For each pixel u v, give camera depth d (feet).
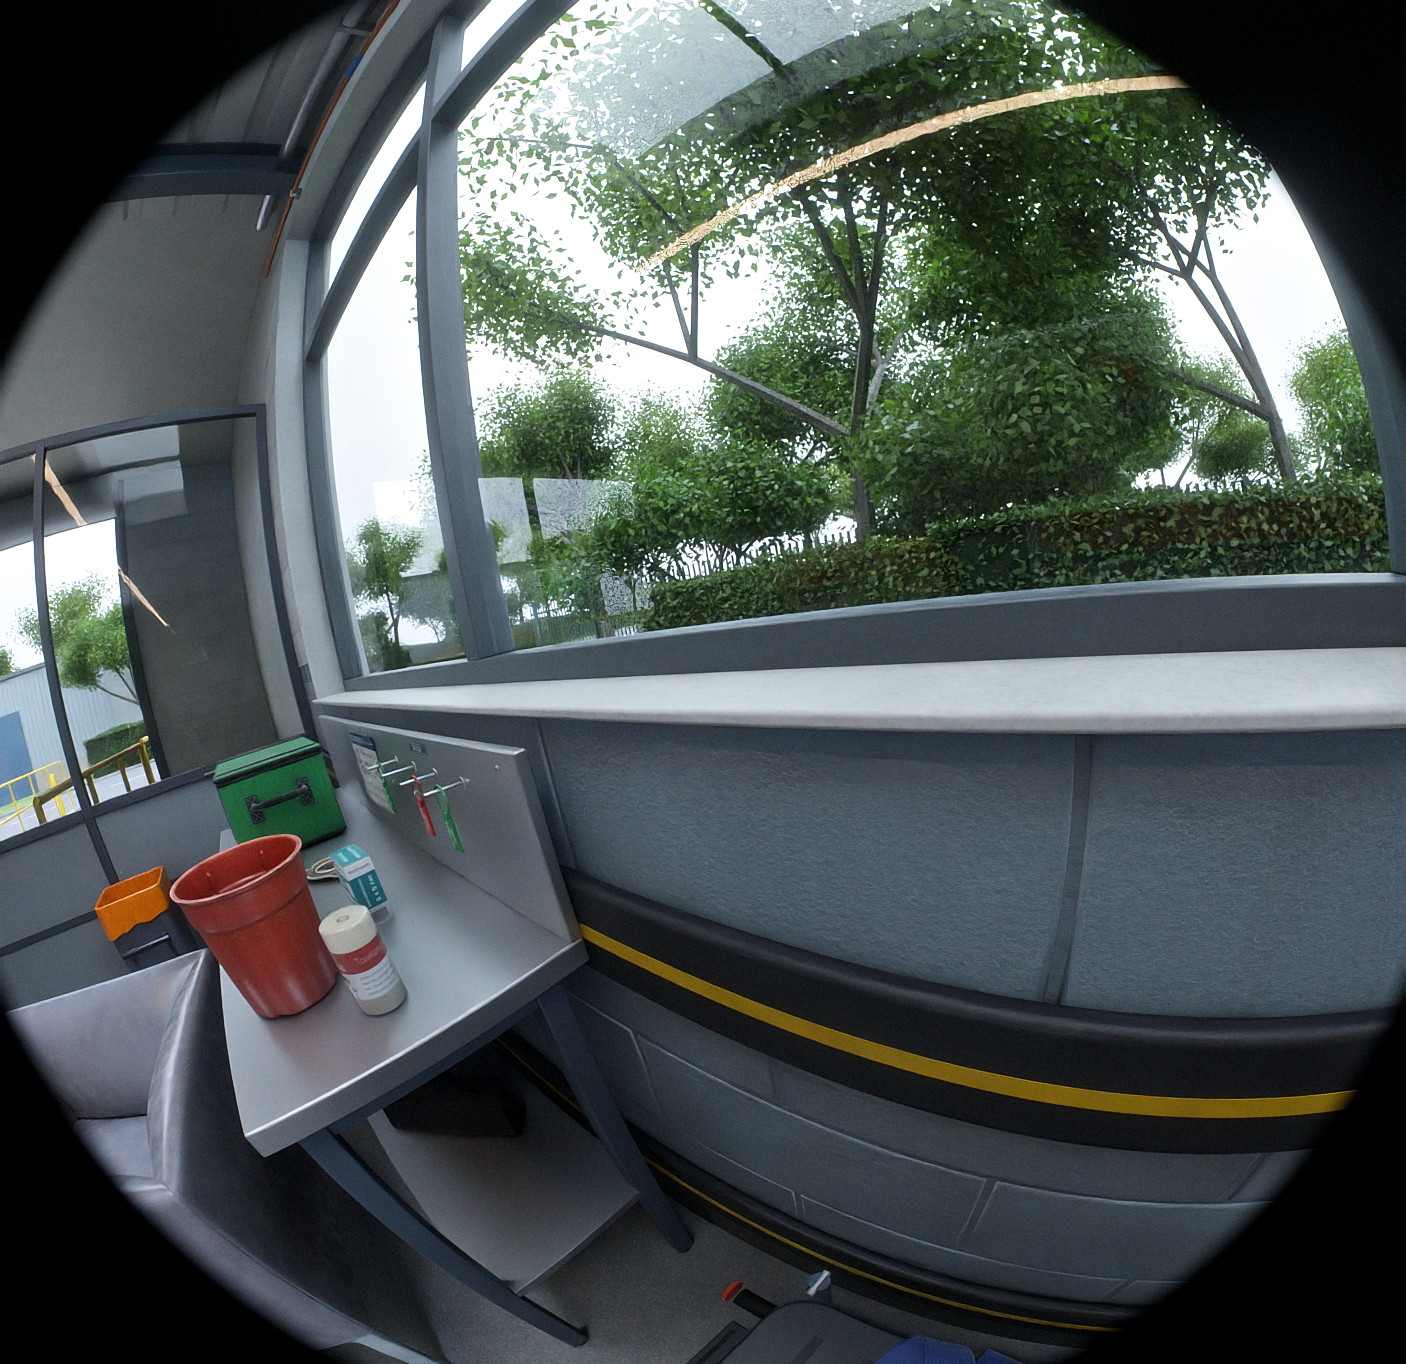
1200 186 5.586
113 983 1.601
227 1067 1.550
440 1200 1.711
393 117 2.485
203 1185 0.738
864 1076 1.001
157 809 3.731
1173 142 4.782
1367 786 0.342
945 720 0.740
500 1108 2.160
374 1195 0.963
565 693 1.626
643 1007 1.724
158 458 8.469
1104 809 0.656
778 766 1.047
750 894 1.197
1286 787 0.449
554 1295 1.721
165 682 9.758
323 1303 0.745
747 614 17.882
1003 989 0.825
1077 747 0.676
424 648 70.496
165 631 9.739
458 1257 1.092
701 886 1.305
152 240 2.807
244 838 2.368
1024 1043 0.727
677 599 19.458
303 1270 0.834
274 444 4.279
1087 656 0.881
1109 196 9.997
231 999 1.234
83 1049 1.147
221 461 10.598
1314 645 0.548
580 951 1.620
